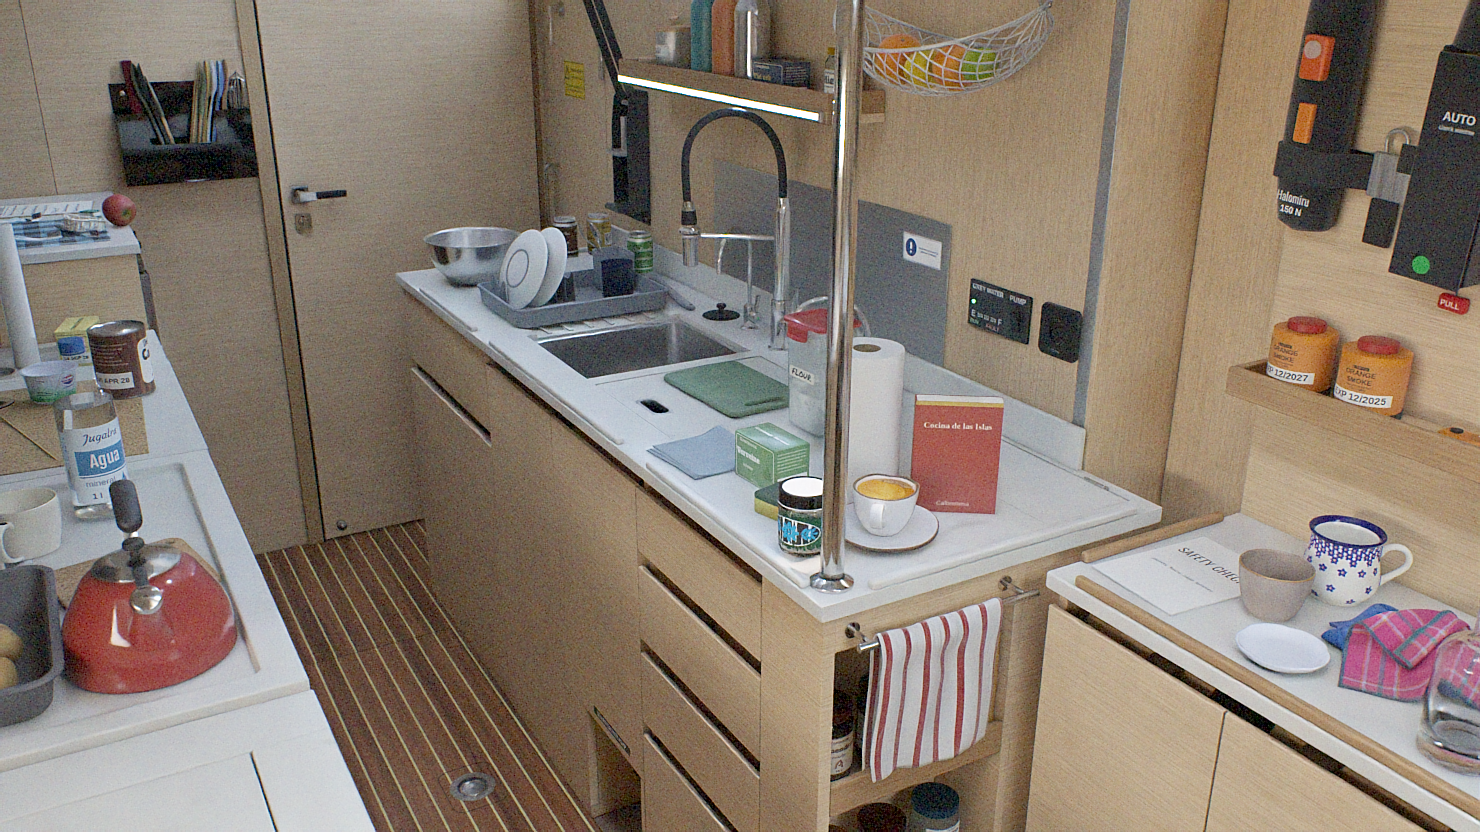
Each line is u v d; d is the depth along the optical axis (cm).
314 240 347.0
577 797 262.6
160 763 124.2
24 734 128.7
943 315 219.7
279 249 342.9
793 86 238.5
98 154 315.0
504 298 282.2
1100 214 183.6
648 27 301.3
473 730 285.2
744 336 264.4
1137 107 177.0
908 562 165.9
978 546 170.5
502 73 358.9
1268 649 147.8
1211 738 148.7
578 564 235.2
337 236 349.8
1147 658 157.5
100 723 130.6
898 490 171.4
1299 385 164.4
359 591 347.4
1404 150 147.8
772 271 269.1
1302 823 139.0
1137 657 157.6
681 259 304.6
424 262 364.8
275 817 116.5
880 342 182.3
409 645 320.3
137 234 325.3
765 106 234.4
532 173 373.0
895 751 162.6
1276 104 175.2
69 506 185.5
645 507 201.4
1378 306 160.9
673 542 193.9
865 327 229.8
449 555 323.1
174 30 314.8
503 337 263.2
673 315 281.0
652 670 211.4
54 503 169.8
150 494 189.7
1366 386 155.3
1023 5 189.8
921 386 227.5
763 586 169.7
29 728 132.2
